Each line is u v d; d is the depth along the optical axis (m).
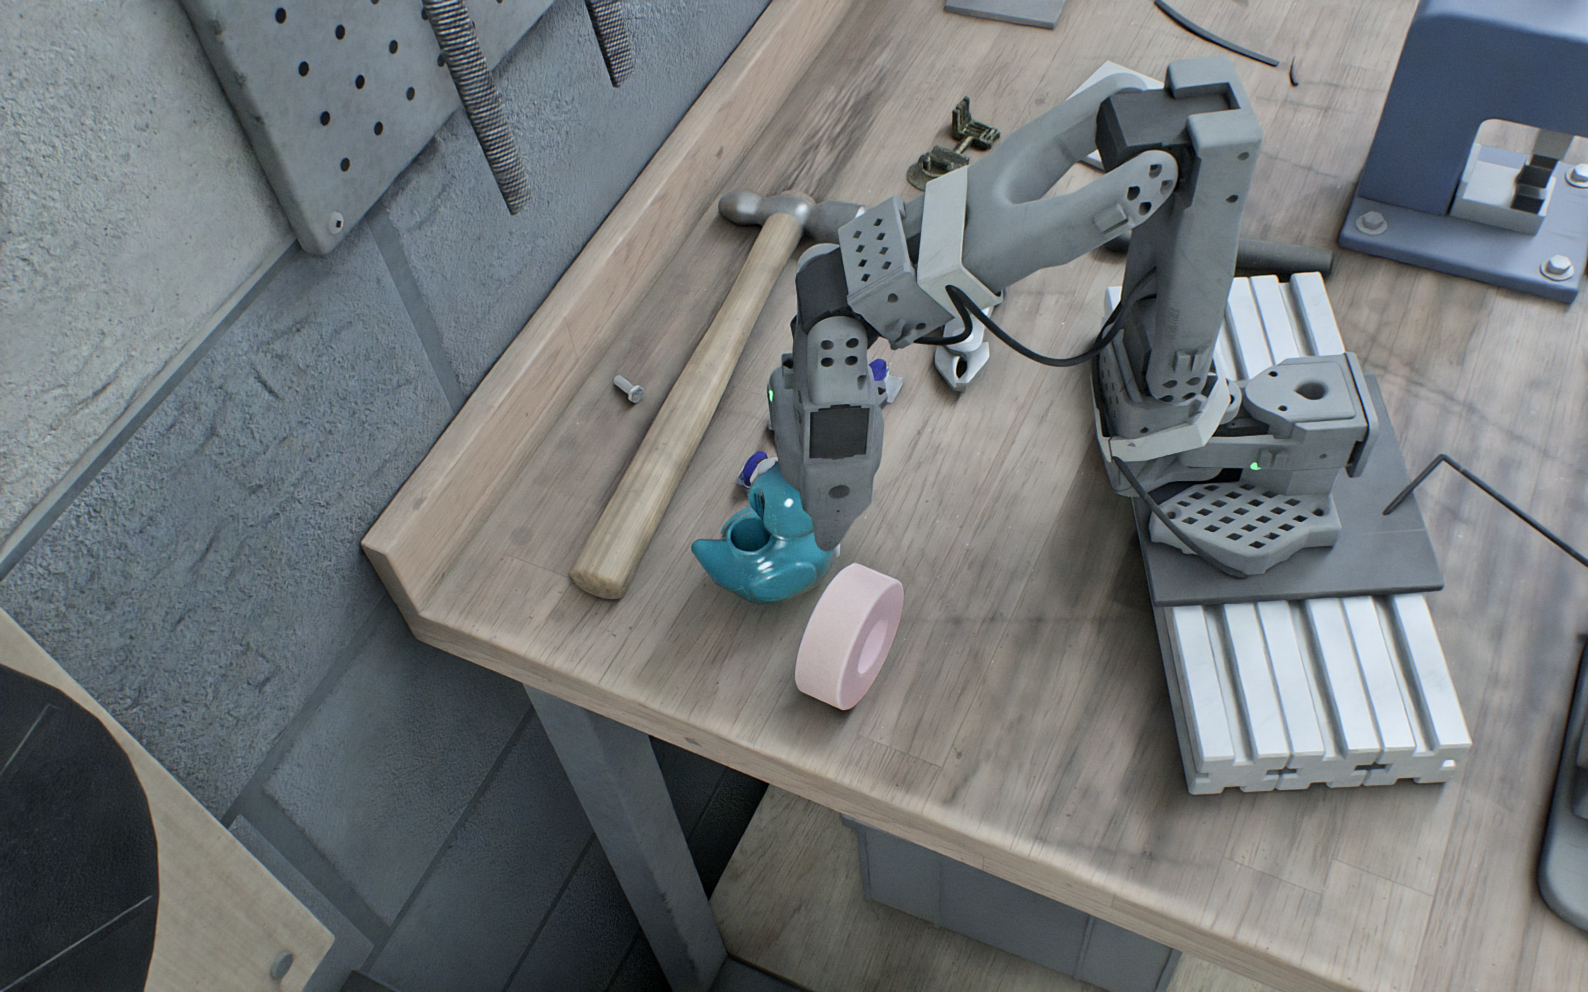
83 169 0.518
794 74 1.004
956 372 0.851
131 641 0.618
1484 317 0.842
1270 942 0.645
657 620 0.770
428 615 0.784
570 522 0.812
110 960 0.379
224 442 0.631
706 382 0.833
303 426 0.676
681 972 1.326
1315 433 0.665
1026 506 0.792
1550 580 0.739
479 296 0.776
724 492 0.815
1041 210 0.542
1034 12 1.030
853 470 0.638
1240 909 0.655
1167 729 0.709
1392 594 0.696
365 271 0.681
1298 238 0.891
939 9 1.051
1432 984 0.629
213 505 0.637
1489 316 0.843
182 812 0.646
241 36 0.545
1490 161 0.898
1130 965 1.245
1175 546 0.711
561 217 0.826
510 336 0.817
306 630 0.730
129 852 0.372
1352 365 0.681
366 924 0.887
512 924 1.088
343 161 0.619
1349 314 0.852
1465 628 0.727
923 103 0.992
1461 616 0.731
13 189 0.495
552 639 0.768
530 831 1.064
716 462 0.828
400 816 0.879
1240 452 0.681
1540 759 0.684
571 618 0.775
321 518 0.711
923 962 1.353
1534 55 0.769
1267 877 0.663
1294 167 0.927
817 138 0.981
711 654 0.755
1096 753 0.705
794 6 0.970
